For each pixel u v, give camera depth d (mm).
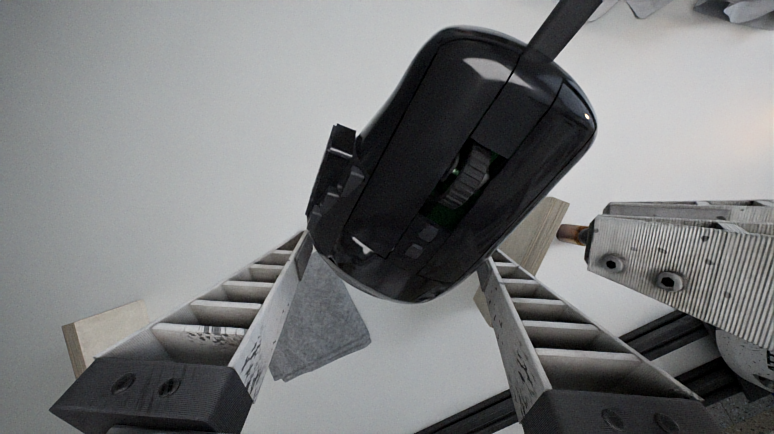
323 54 455
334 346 445
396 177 81
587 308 423
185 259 485
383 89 446
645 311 415
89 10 494
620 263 51
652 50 408
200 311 92
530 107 66
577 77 418
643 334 405
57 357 513
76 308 507
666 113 407
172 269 488
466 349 442
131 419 65
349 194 92
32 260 514
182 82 479
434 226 85
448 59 67
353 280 113
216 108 474
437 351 446
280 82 463
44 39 503
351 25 449
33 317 517
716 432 63
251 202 471
